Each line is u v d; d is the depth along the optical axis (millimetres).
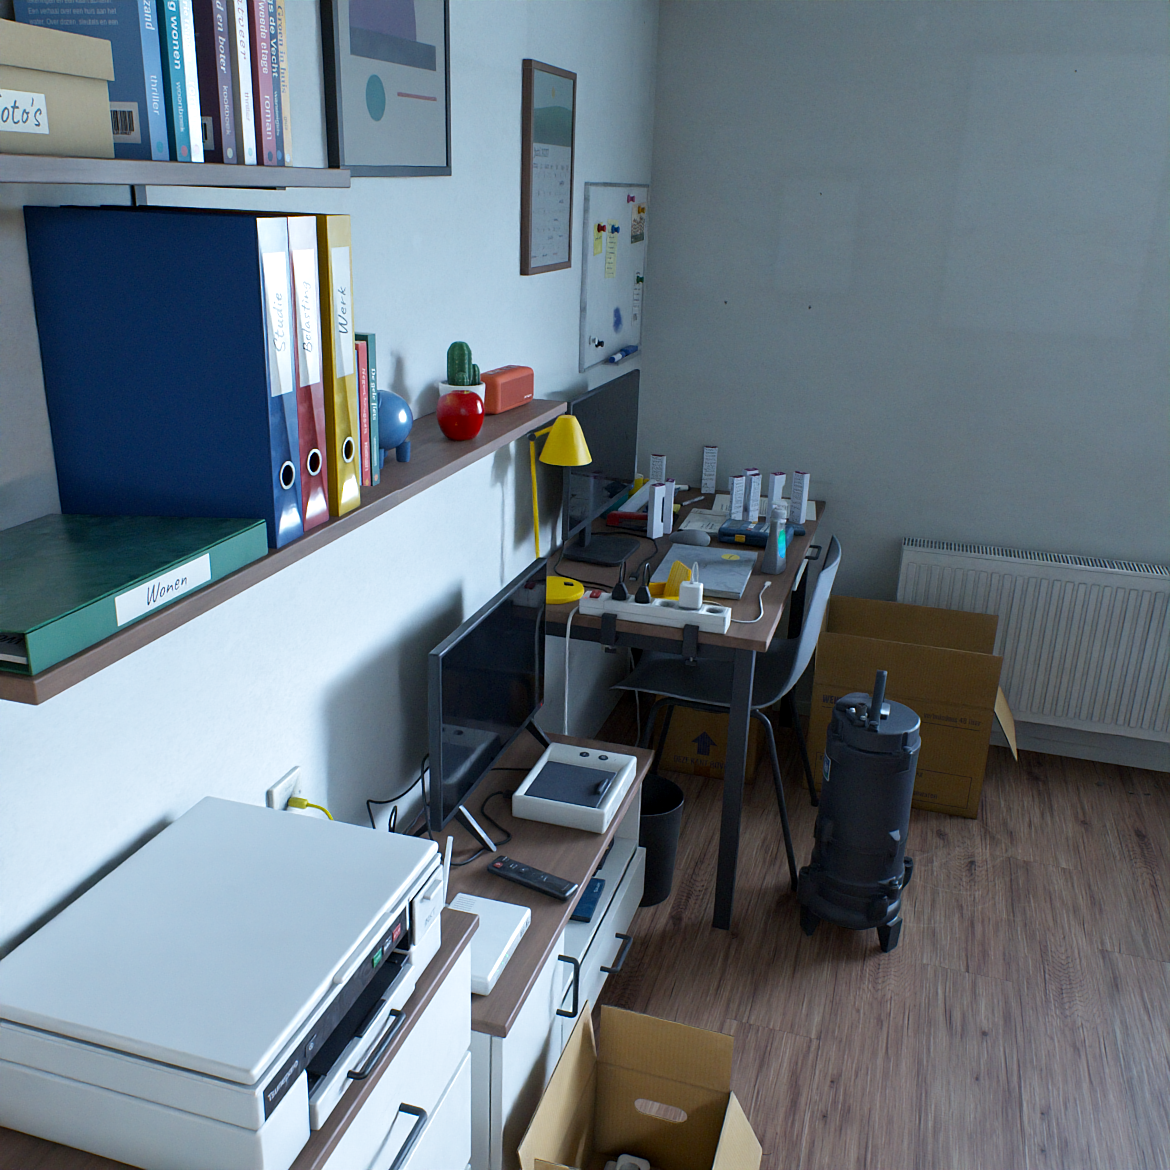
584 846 2085
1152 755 3457
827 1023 2363
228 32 1127
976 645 3318
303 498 1183
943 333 3263
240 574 1068
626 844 2497
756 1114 2126
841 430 3431
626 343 3297
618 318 3178
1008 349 3226
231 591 1057
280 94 1212
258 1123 1048
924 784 3164
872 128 3154
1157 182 2997
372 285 1807
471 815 2174
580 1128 1906
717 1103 1915
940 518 3425
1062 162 3046
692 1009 2389
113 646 908
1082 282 3120
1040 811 3208
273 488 1118
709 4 3178
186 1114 1071
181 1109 1070
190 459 1135
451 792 2001
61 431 1170
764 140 3244
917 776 3163
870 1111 2143
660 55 3256
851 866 2520
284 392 1115
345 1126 1190
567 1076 1823
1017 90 3025
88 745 1300
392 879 1317
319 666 1798
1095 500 3282
